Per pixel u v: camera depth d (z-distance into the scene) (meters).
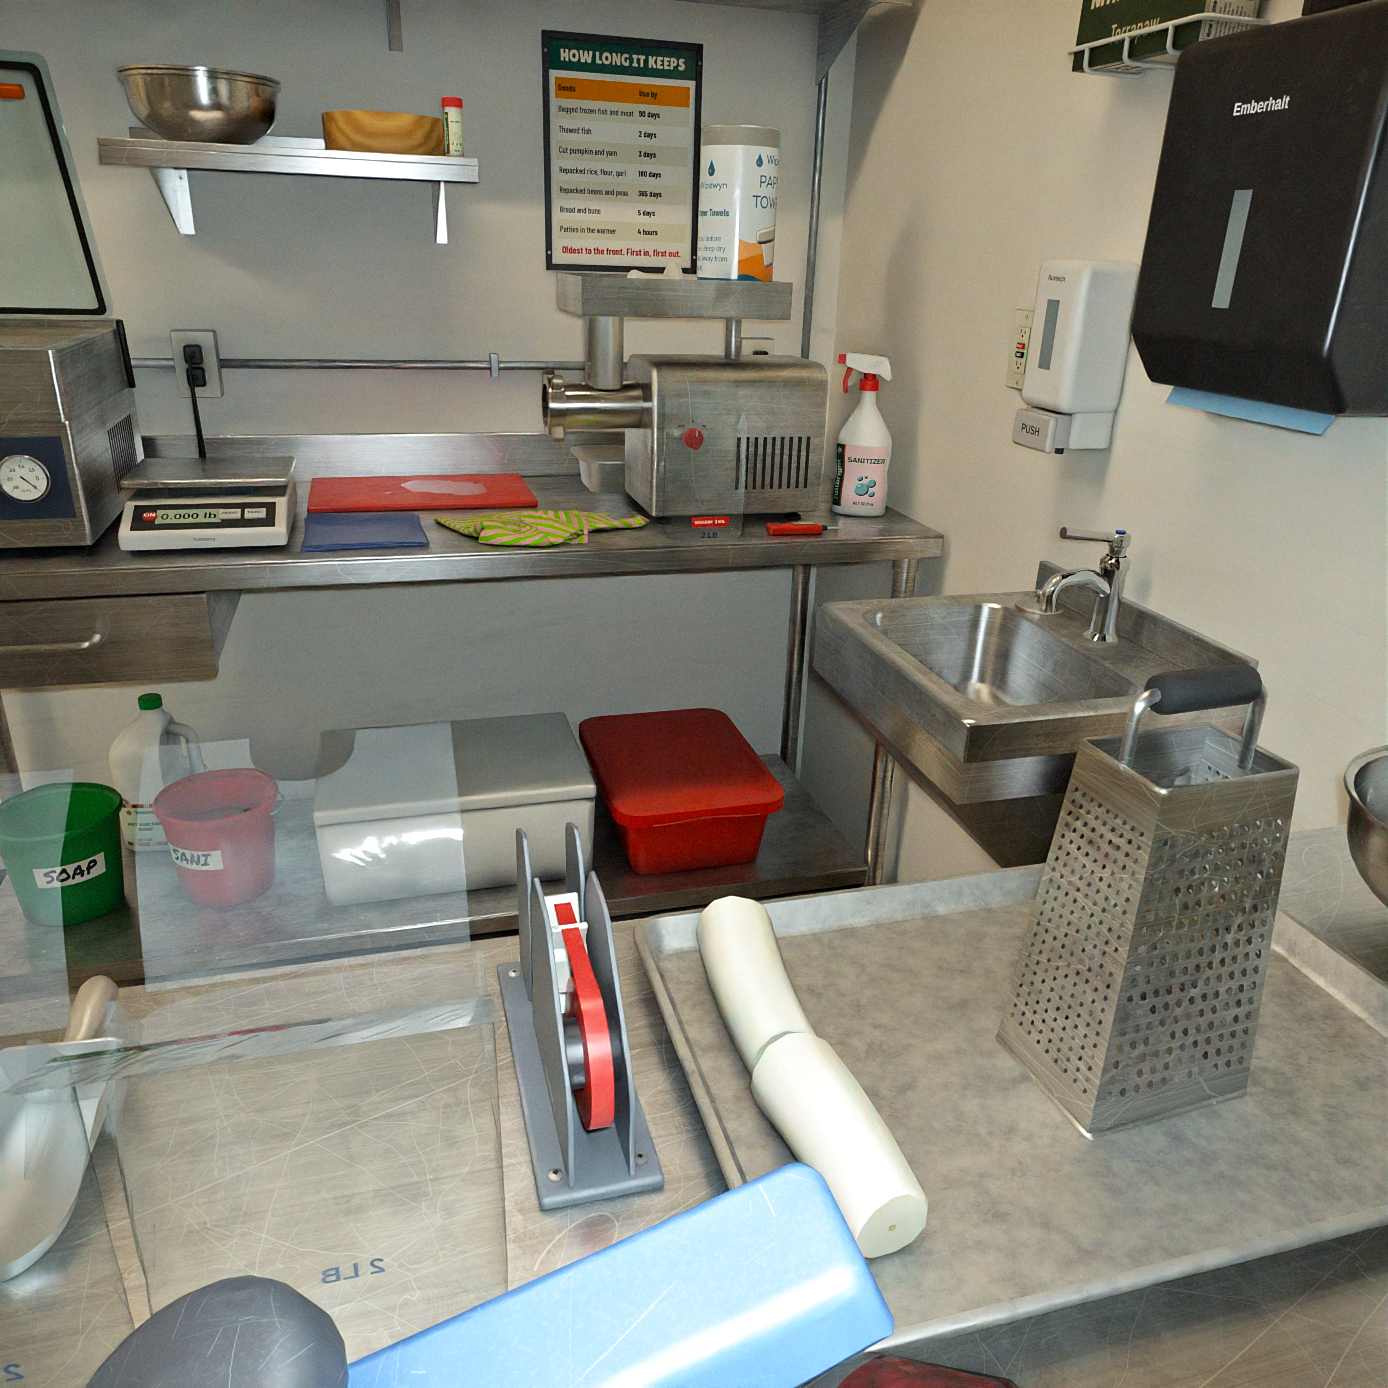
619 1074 0.546
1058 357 1.415
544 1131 0.577
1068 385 1.410
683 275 1.865
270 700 2.286
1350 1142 0.594
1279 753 1.229
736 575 2.473
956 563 1.896
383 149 1.756
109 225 1.893
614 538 1.786
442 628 2.330
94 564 1.548
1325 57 0.952
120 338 1.837
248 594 2.192
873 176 2.089
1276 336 1.027
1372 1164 0.580
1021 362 1.646
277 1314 0.188
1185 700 0.537
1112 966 0.565
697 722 2.397
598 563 1.734
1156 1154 0.582
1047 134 1.554
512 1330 0.204
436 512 1.914
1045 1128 0.596
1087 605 1.525
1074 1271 0.512
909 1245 0.523
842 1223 0.208
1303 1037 0.675
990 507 1.776
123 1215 0.528
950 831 1.991
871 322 2.145
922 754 1.275
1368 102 0.915
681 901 2.065
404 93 1.940
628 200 2.106
